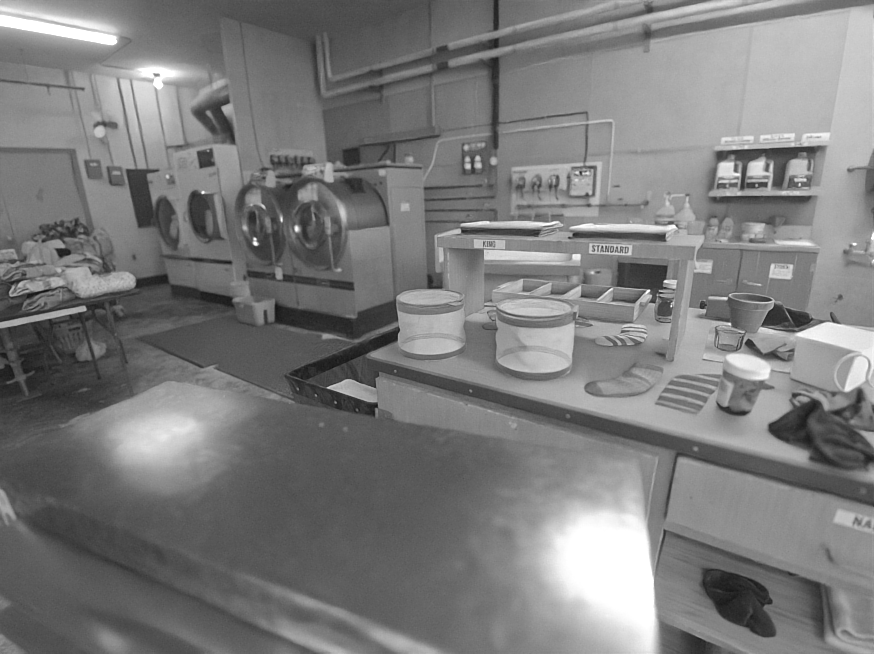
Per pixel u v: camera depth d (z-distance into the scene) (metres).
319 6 4.417
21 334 4.472
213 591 0.444
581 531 0.451
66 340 3.842
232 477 0.562
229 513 0.496
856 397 0.725
